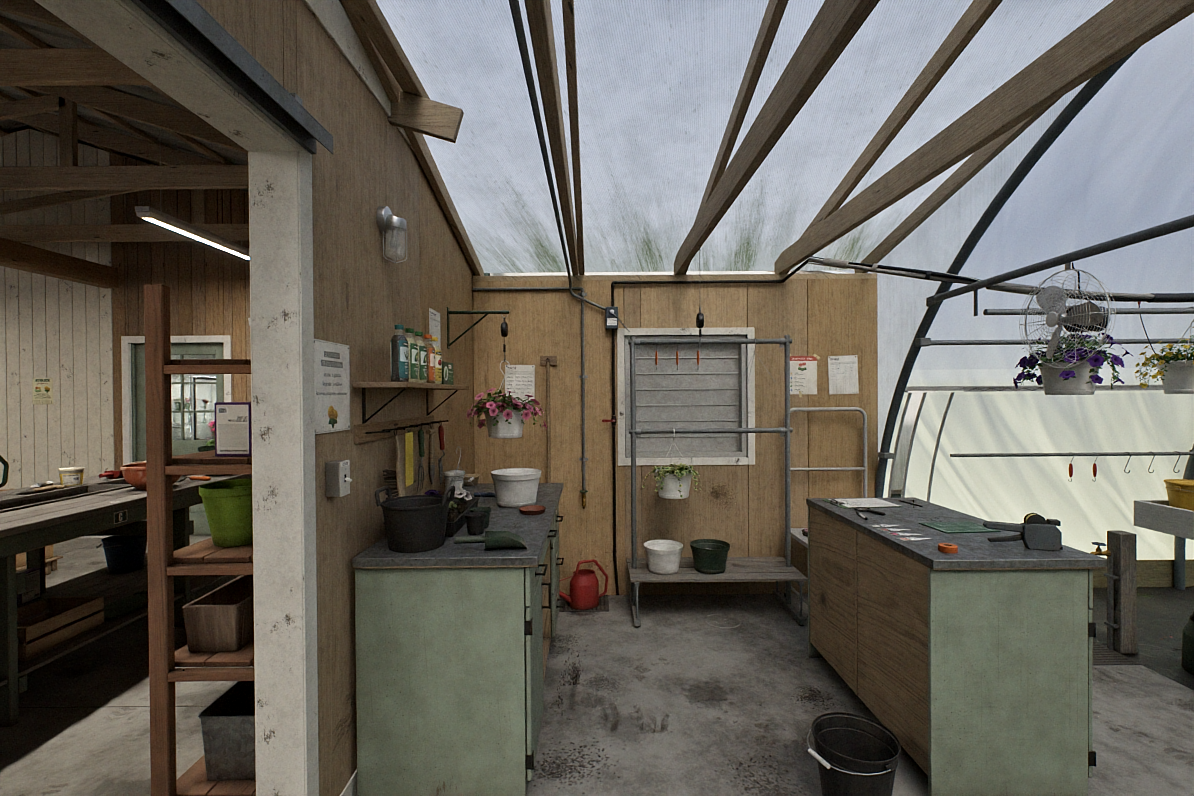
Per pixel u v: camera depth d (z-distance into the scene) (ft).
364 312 6.926
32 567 11.551
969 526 7.851
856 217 9.256
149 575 6.095
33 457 18.978
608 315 12.940
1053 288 7.913
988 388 12.350
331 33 6.018
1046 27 7.019
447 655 6.407
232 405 6.341
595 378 13.179
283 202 5.377
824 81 7.861
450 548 6.723
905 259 11.994
